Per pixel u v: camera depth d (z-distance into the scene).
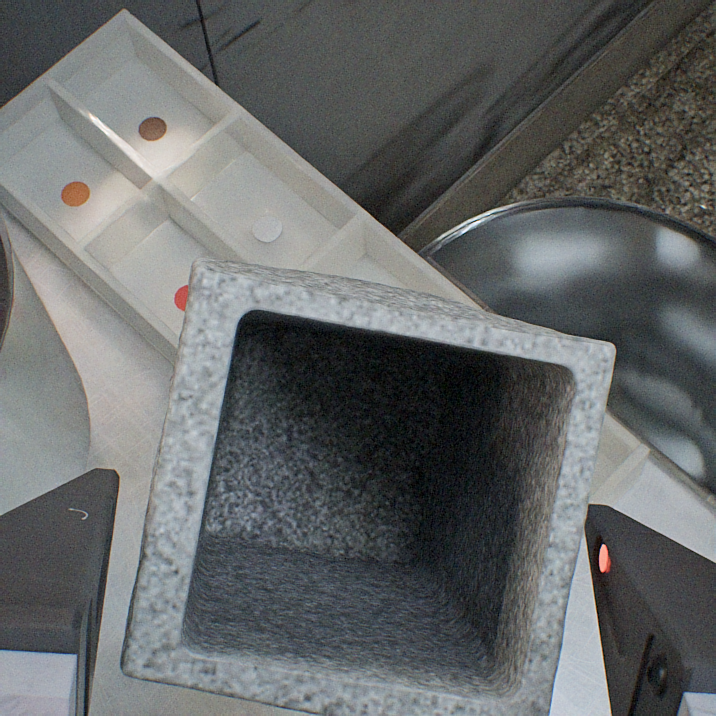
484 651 0.255
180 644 0.226
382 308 0.227
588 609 0.528
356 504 0.332
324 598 0.282
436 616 0.285
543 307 1.134
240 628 0.247
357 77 1.115
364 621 0.269
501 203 1.514
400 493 0.333
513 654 0.238
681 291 1.048
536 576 0.233
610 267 1.065
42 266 0.597
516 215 1.002
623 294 1.095
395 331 0.227
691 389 1.148
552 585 0.230
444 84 1.239
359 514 0.332
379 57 1.120
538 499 0.240
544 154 1.521
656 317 1.102
